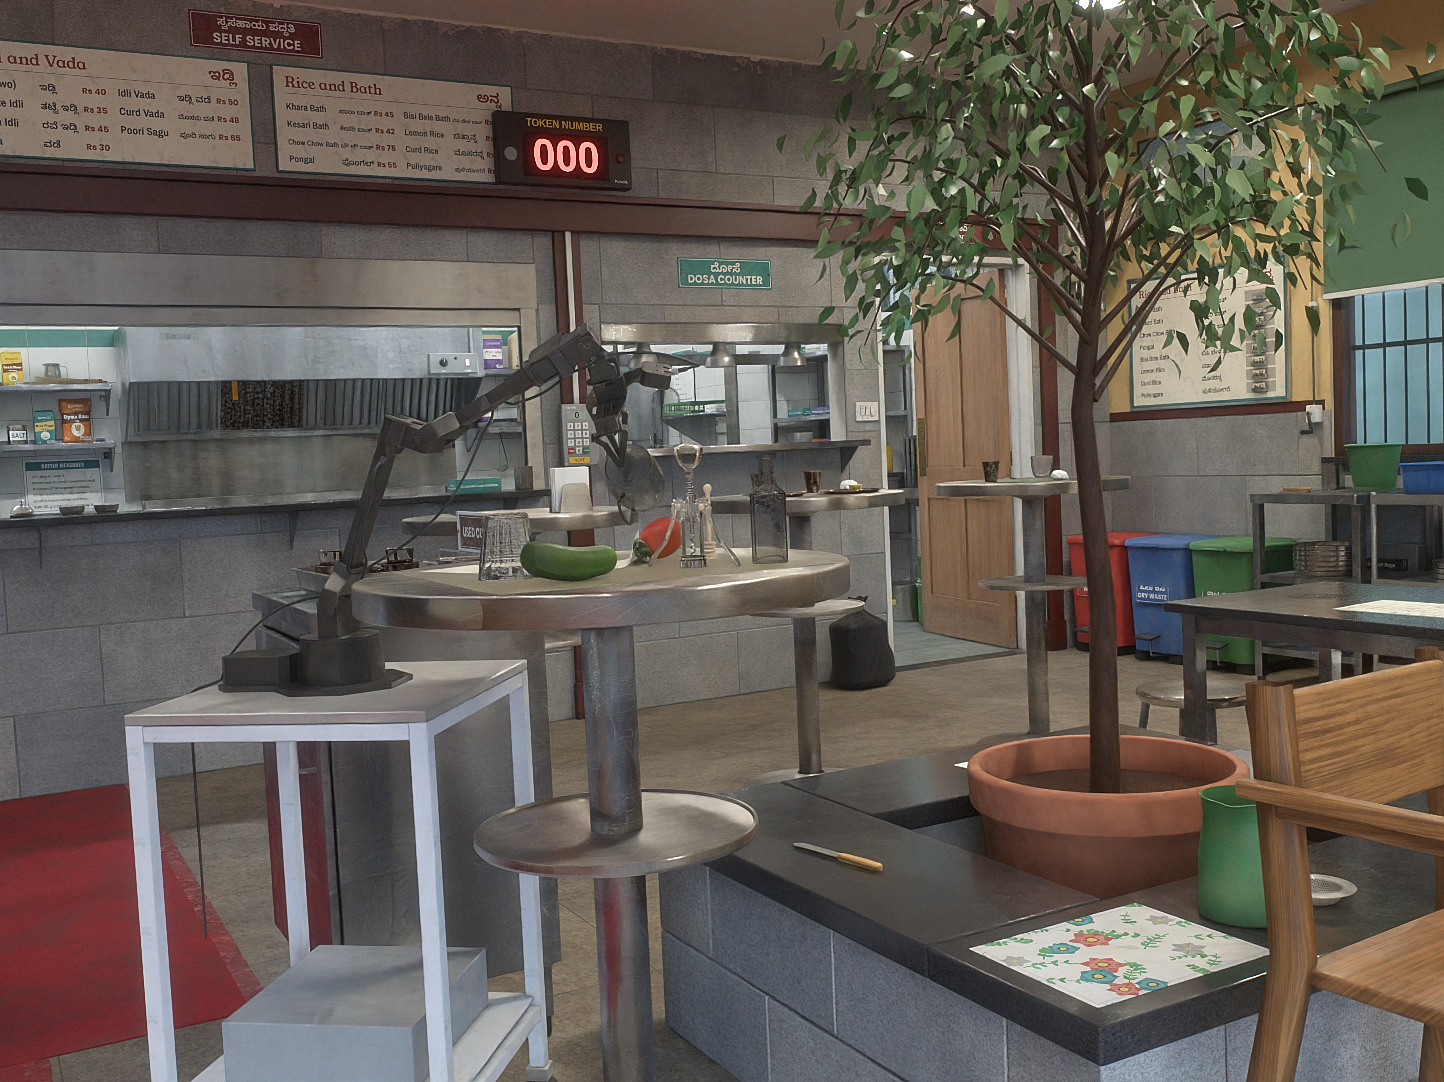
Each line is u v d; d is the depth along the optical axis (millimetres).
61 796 5063
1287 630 3123
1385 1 6033
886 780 2913
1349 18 6191
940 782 2875
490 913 2699
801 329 6649
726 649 6502
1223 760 2543
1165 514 7333
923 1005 2014
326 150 5514
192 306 5296
